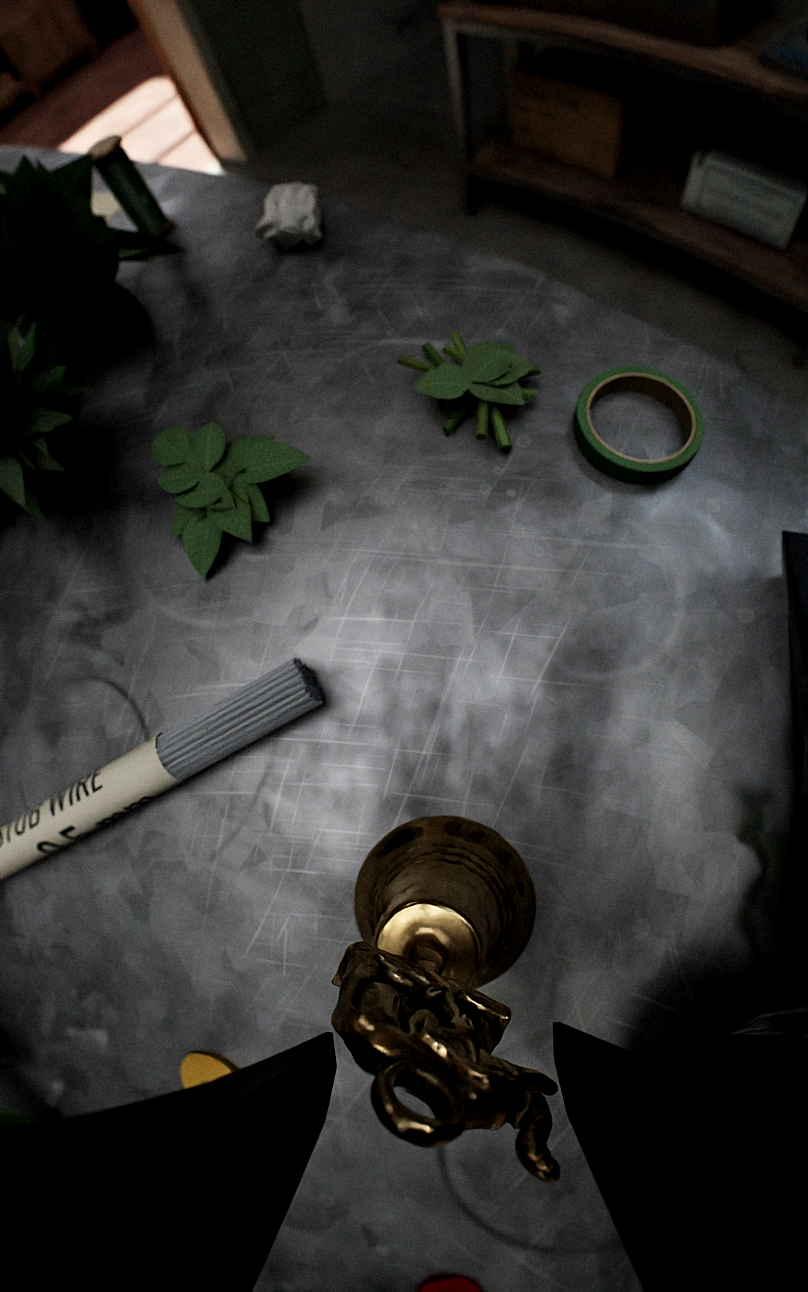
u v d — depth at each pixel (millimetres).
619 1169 57
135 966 212
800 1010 133
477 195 1503
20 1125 177
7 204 185
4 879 234
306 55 1597
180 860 221
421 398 259
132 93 2398
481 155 1273
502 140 1282
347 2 1502
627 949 181
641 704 205
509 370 229
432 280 280
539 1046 177
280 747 226
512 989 185
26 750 250
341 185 1637
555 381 249
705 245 1061
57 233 218
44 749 248
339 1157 175
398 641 229
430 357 258
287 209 280
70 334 333
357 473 254
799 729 189
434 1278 150
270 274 306
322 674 231
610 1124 62
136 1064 199
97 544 274
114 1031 204
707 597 210
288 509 256
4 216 192
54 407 240
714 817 188
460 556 234
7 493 206
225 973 205
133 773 209
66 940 220
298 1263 160
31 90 2803
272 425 271
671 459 215
